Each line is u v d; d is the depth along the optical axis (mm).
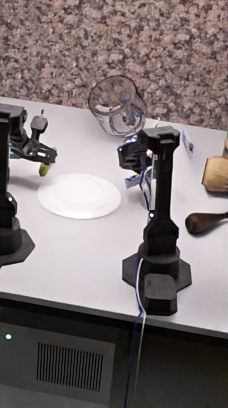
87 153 3712
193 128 3880
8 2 3785
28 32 3836
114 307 3048
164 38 3720
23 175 3585
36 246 3268
